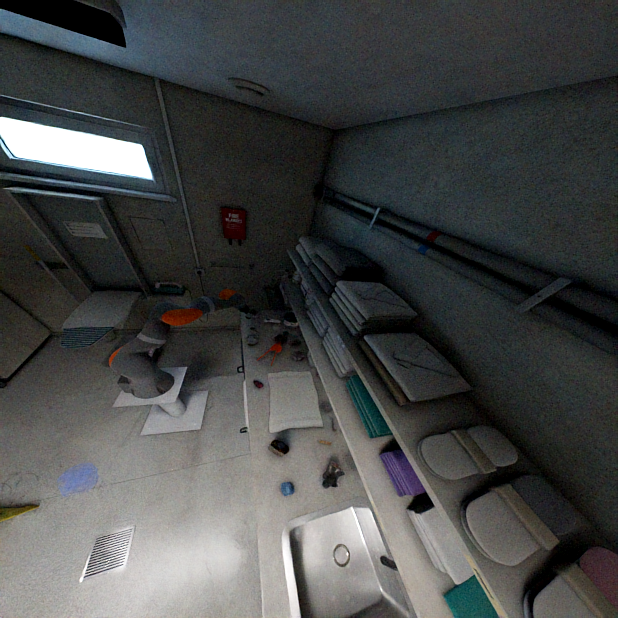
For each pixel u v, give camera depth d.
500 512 0.410
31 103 1.089
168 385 1.376
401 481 0.660
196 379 2.181
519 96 0.511
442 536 0.540
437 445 0.498
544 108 0.472
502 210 0.555
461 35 0.368
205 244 1.835
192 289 2.200
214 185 1.496
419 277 0.817
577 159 0.431
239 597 1.157
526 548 0.373
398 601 0.776
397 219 0.845
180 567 1.204
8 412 1.662
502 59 0.405
